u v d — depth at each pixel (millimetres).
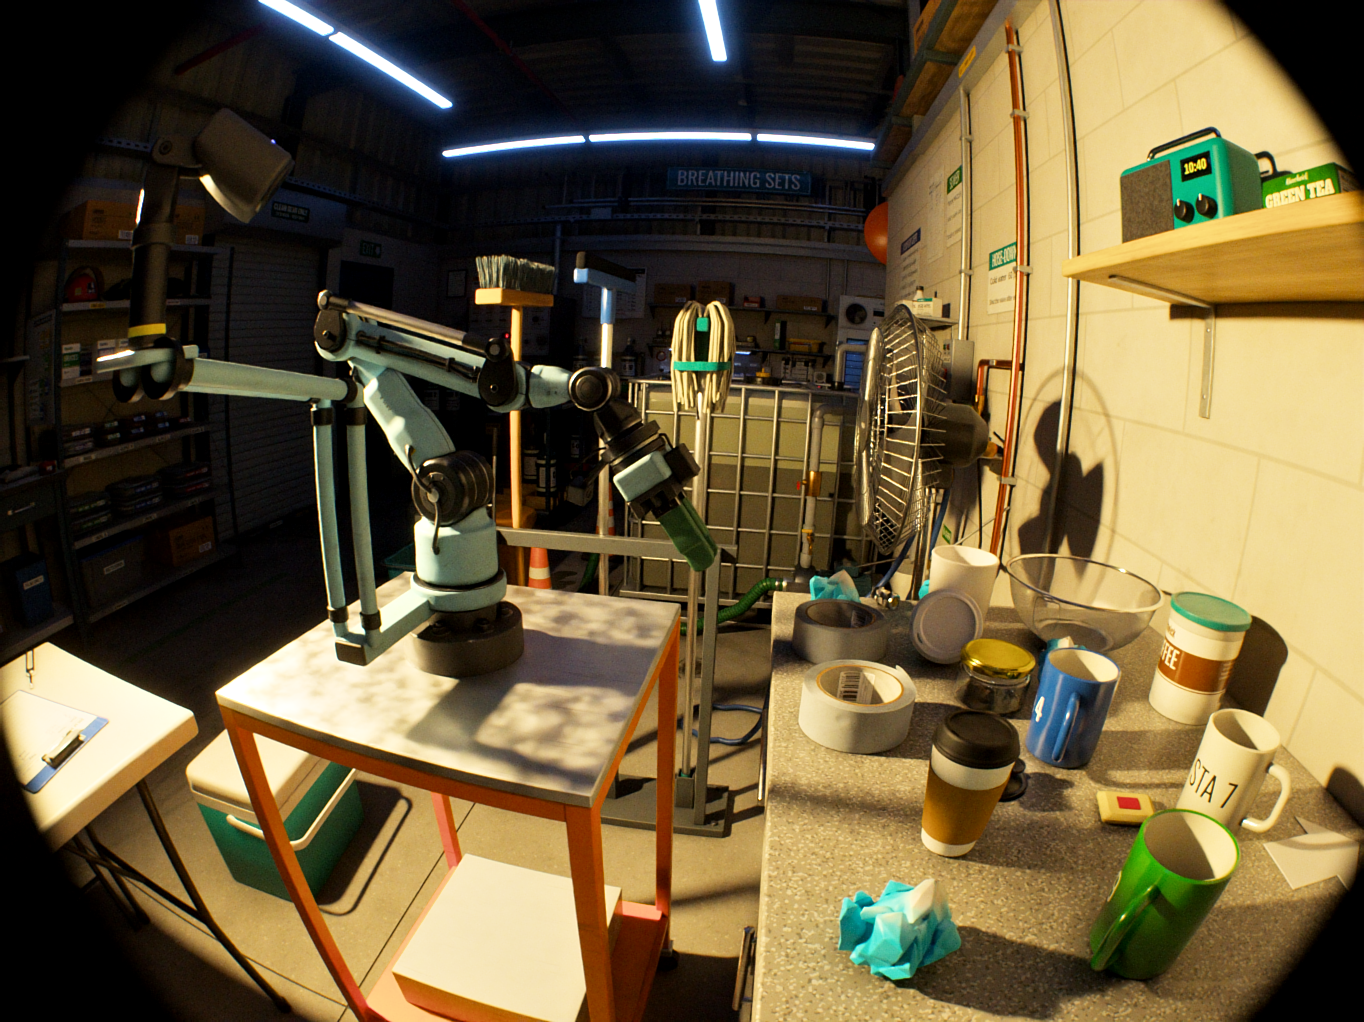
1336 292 402
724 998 1137
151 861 1103
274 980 927
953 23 1564
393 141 5174
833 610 831
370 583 583
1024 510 1512
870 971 327
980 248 1864
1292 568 542
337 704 628
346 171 4582
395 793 1705
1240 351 647
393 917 1233
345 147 4275
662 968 1206
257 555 3602
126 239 2032
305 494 4567
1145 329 916
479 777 556
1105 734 585
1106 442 1084
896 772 545
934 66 1938
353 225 4724
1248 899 311
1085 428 1178
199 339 3133
